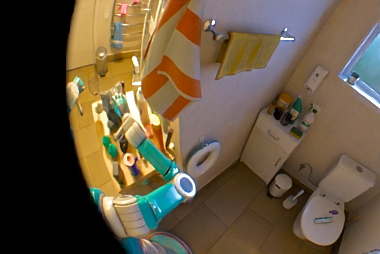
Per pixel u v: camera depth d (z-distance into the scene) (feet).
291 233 3.555
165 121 2.934
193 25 1.002
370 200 4.848
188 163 1.783
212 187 3.217
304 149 4.992
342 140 4.672
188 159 1.928
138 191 0.861
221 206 2.948
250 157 4.407
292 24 2.834
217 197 3.085
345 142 4.666
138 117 1.315
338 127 4.620
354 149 4.655
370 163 4.648
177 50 0.991
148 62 0.862
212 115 2.167
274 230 3.347
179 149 1.649
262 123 4.017
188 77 1.130
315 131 4.785
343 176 4.227
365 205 4.821
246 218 3.158
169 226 1.316
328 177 4.352
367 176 4.307
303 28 3.322
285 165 5.310
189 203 2.290
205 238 1.833
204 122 2.031
